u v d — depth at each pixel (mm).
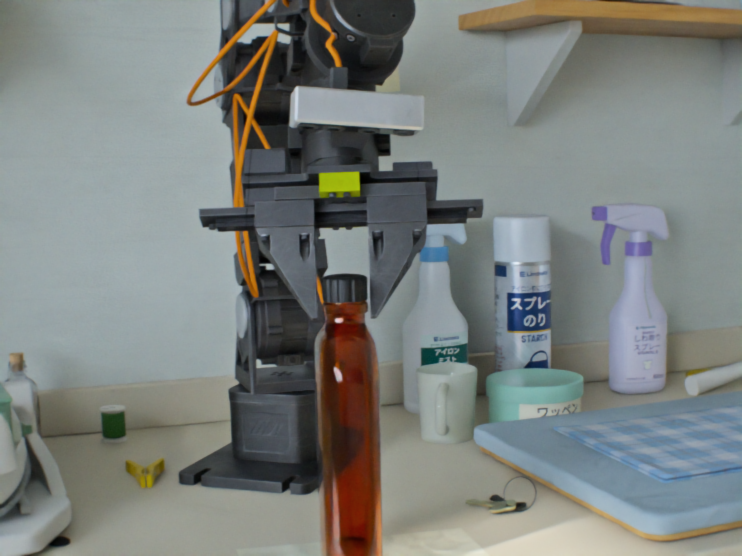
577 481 989
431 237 1346
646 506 906
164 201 1311
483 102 1429
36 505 955
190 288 1330
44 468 1013
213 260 1336
